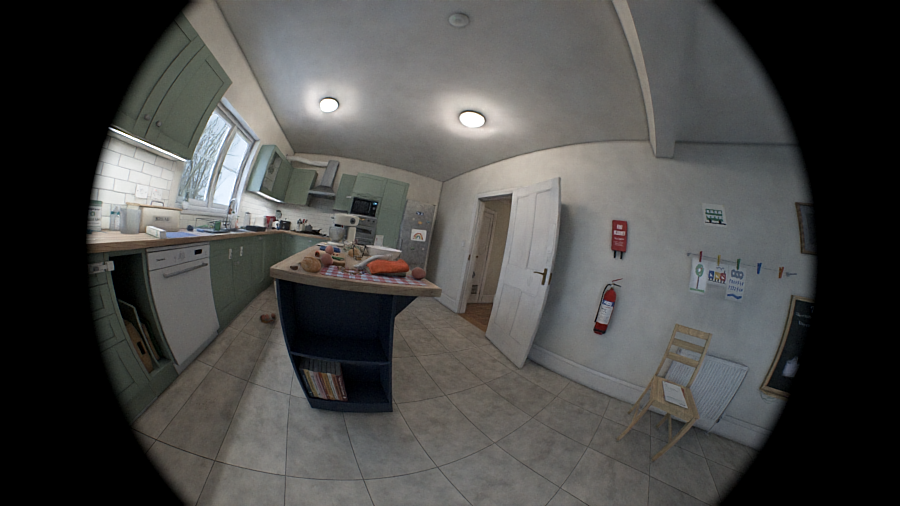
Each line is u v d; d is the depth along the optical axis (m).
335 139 2.158
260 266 1.324
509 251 2.217
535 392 1.126
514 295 1.966
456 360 1.665
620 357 0.841
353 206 2.842
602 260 1.281
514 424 0.754
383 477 0.222
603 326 1.038
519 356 1.612
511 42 0.423
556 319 1.637
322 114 1.327
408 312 2.767
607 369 0.916
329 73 0.620
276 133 1.135
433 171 3.708
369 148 2.681
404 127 2.019
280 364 0.648
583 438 0.389
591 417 0.568
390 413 0.767
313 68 0.438
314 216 2.890
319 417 0.450
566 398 0.939
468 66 0.816
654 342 0.544
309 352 0.556
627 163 0.913
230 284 0.569
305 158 2.457
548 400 0.976
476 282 3.968
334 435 0.379
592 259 1.385
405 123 1.912
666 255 0.600
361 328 0.884
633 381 0.574
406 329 2.167
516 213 2.177
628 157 0.879
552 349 1.575
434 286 0.859
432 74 0.961
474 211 3.101
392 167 3.629
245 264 0.901
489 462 0.413
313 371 0.554
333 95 1.014
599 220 1.327
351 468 0.204
